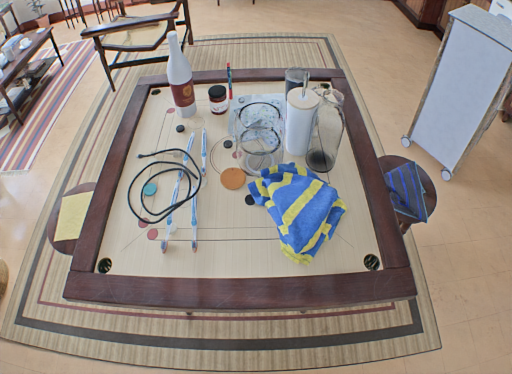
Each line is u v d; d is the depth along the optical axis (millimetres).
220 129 966
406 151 1808
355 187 809
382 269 660
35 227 1532
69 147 1944
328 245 707
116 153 894
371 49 2638
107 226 756
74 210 1058
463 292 1229
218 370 1106
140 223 761
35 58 2970
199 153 905
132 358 1128
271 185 754
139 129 987
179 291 629
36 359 1093
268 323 1221
